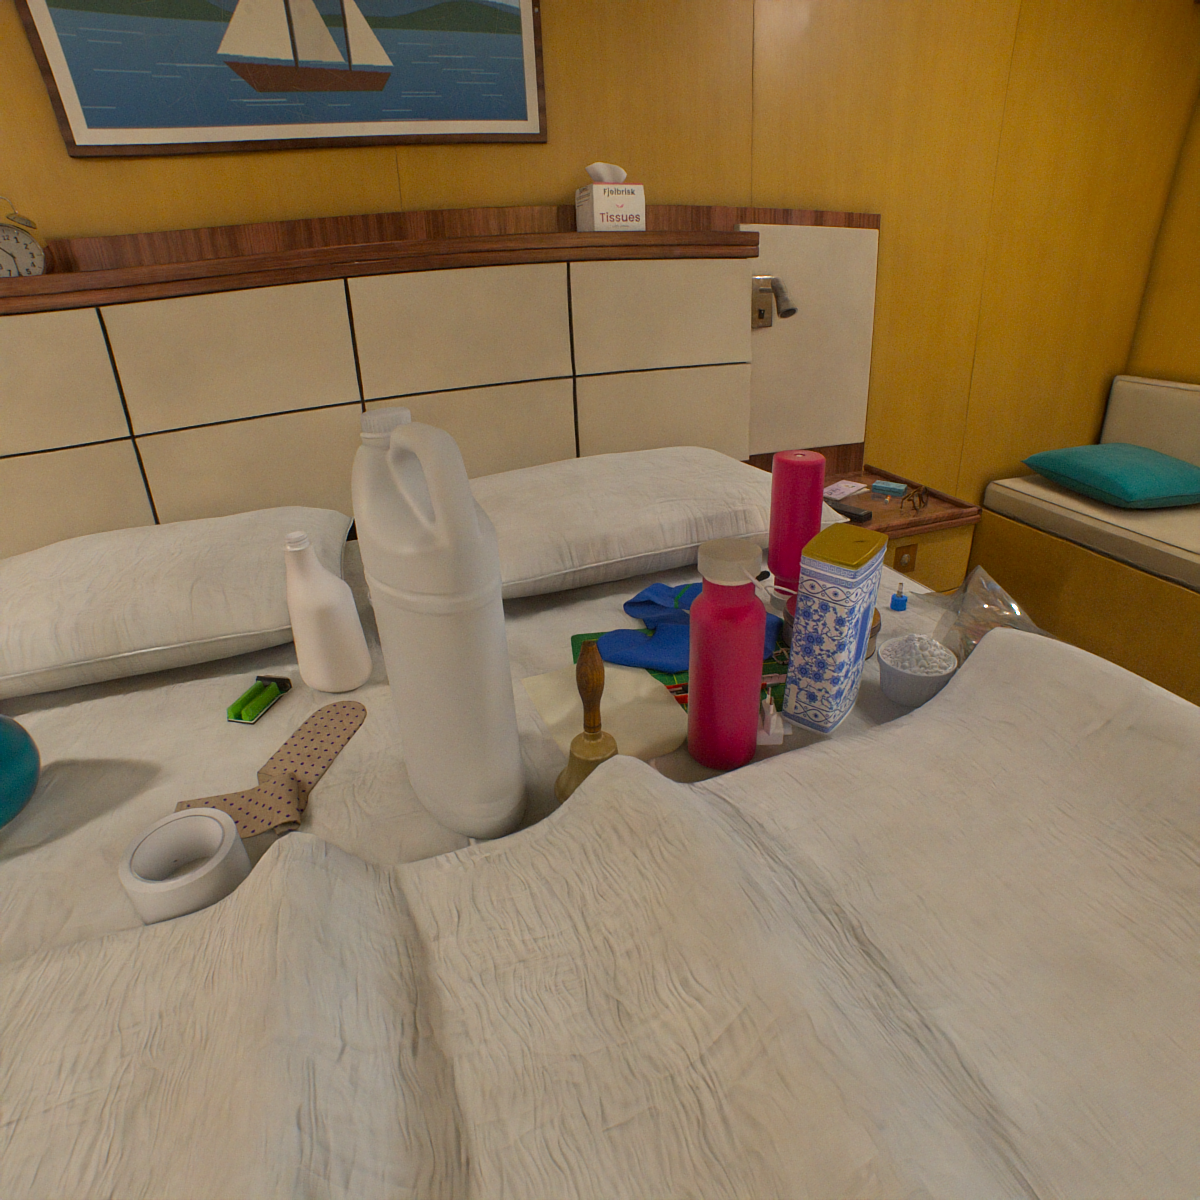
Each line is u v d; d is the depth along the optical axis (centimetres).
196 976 43.0
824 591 65.8
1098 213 192.2
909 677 74.1
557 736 75.2
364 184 126.1
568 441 146.2
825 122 152.4
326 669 82.0
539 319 133.5
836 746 66.2
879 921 46.3
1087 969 40.8
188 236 116.4
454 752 56.6
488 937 47.0
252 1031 33.8
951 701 68.3
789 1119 29.9
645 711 78.2
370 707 81.5
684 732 74.7
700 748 68.5
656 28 131.9
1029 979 40.7
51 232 110.7
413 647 53.3
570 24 126.3
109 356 109.4
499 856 55.2
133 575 88.9
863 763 62.5
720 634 62.0
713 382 152.2
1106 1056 35.6
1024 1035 37.3
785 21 139.8
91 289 103.4
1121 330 215.5
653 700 79.8
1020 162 175.4
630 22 129.8
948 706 67.9
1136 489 175.1
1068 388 216.7
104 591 85.5
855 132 155.9
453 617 50.9
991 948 43.3
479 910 49.4
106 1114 35.5
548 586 101.0
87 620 81.5
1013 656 65.5
